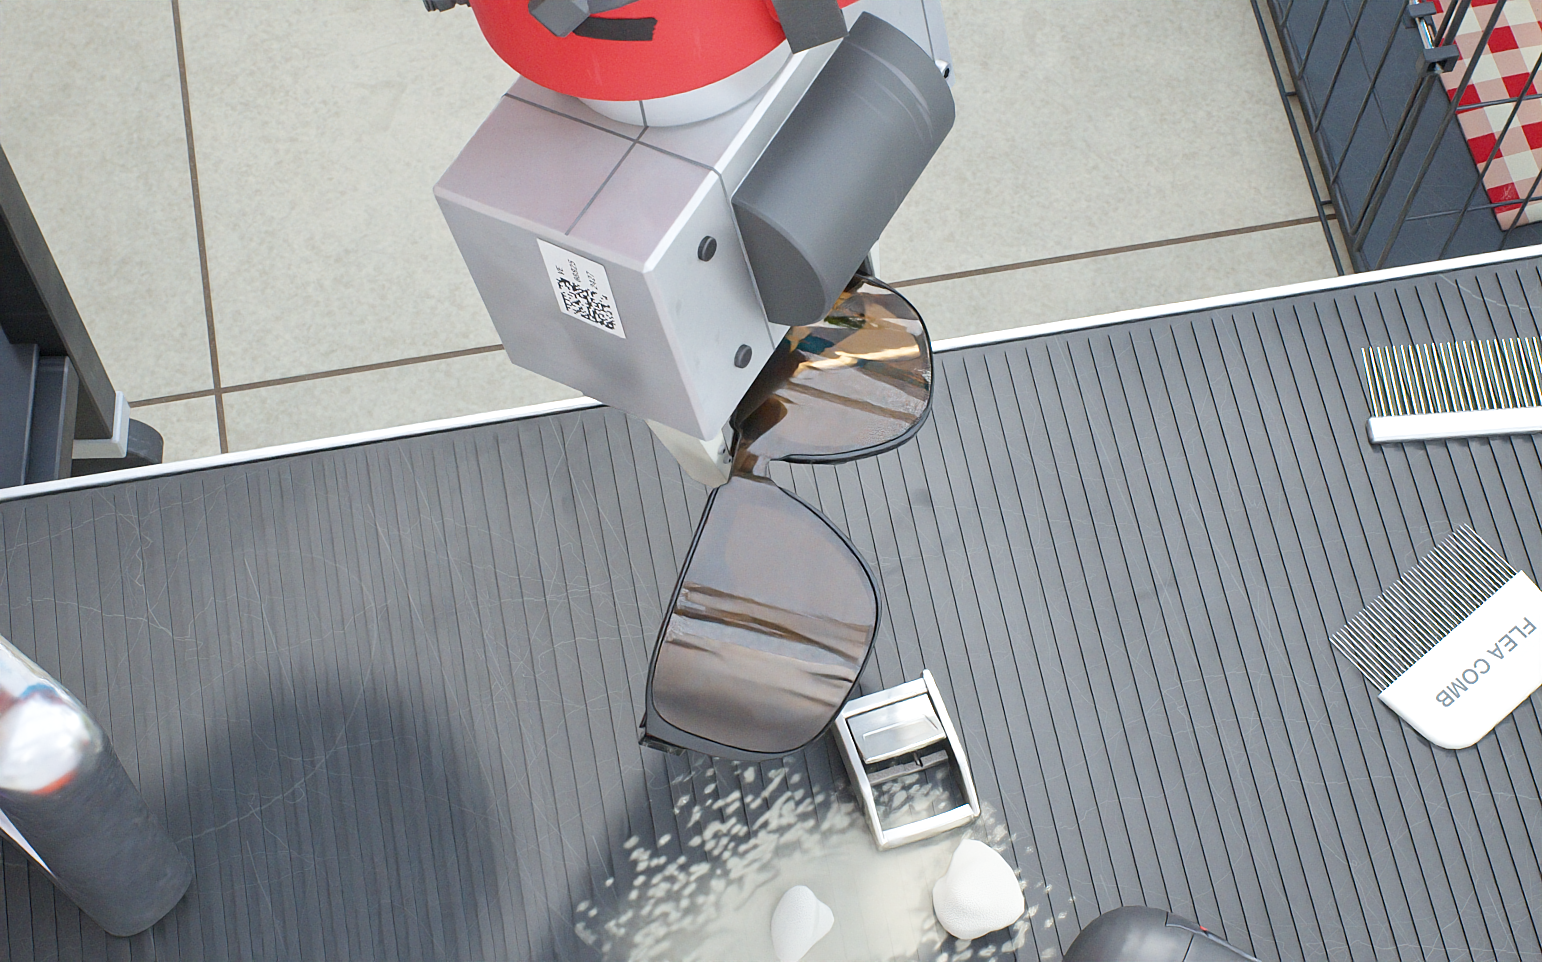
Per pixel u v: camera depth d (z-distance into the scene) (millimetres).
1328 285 874
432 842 789
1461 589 829
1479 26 1864
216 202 1806
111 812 697
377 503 836
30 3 1874
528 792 797
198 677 810
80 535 831
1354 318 870
